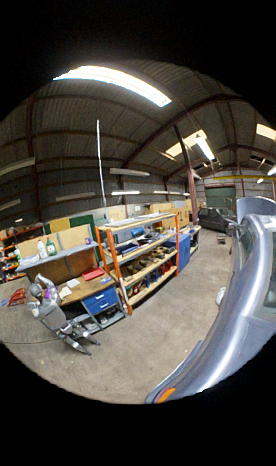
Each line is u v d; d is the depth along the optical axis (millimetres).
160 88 827
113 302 1203
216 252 2808
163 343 817
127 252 1395
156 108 1778
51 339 665
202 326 881
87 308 967
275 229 288
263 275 246
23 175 2373
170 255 1924
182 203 3211
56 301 596
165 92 973
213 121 1872
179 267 2313
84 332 779
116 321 1306
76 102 907
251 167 4116
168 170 7495
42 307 452
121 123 2413
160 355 633
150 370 417
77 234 1296
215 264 2249
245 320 169
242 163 4817
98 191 5101
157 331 1042
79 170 4244
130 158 4604
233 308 315
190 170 2820
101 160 4167
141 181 6759
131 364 536
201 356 180
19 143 942
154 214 2157
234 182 6448
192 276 2110
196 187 10316
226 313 354
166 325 1115
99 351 718
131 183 6348
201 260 2644
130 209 6193
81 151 3222
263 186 3782
